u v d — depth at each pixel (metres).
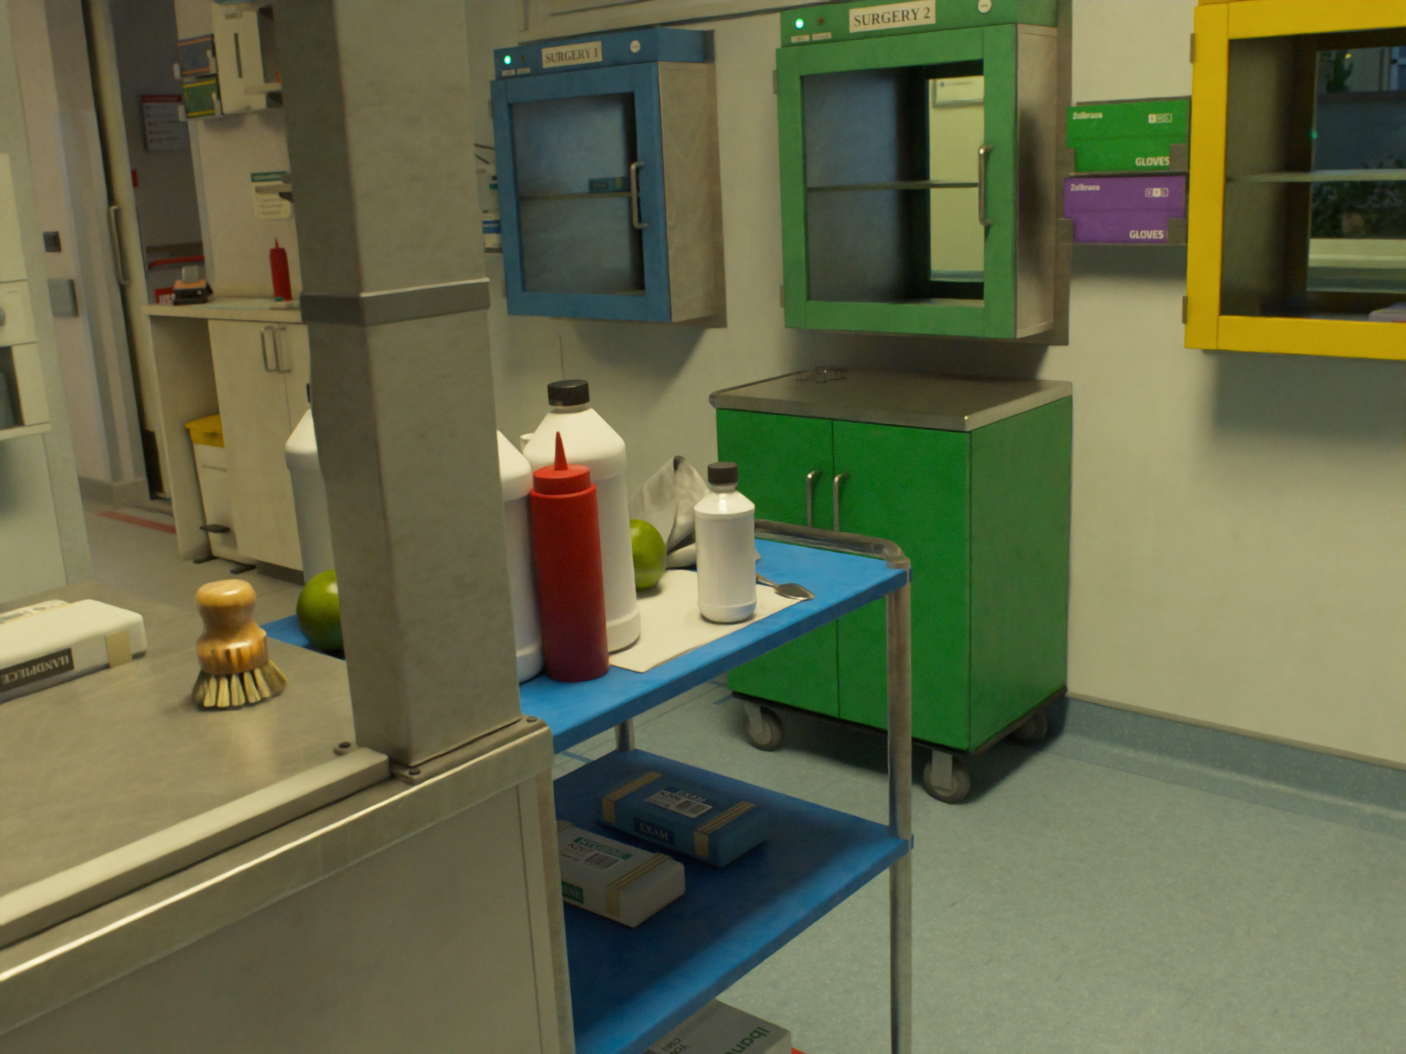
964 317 2.744
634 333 3.584
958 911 2.353
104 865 0.724
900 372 3.017
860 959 2.226
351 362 0.801
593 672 1.149
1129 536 2.827
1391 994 2.048
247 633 0.988
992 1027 2.031
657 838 1.502
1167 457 2.737
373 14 0.762
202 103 4.488
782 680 2.903
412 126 0.793
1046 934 2.269
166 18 6.523
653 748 3.081
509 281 3.563
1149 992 2.094
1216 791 2.738
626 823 1.531
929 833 2.632
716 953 1.295
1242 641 2.721
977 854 2.543
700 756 3.027
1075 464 2.869
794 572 1.425
